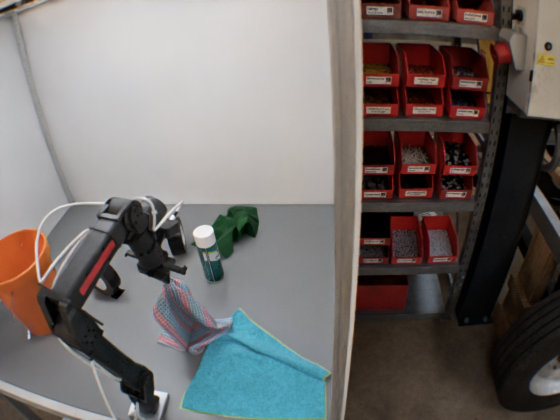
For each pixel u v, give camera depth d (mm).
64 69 1323
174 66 1288
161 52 1261
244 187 1551
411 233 1998
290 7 1130
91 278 655
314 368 951
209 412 882
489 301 1951
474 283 1880
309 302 1159
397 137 1644
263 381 950
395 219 1999
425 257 1903
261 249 1370
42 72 1335
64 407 882
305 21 1152
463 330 1993
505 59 1113
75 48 1268
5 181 1268
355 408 1715
